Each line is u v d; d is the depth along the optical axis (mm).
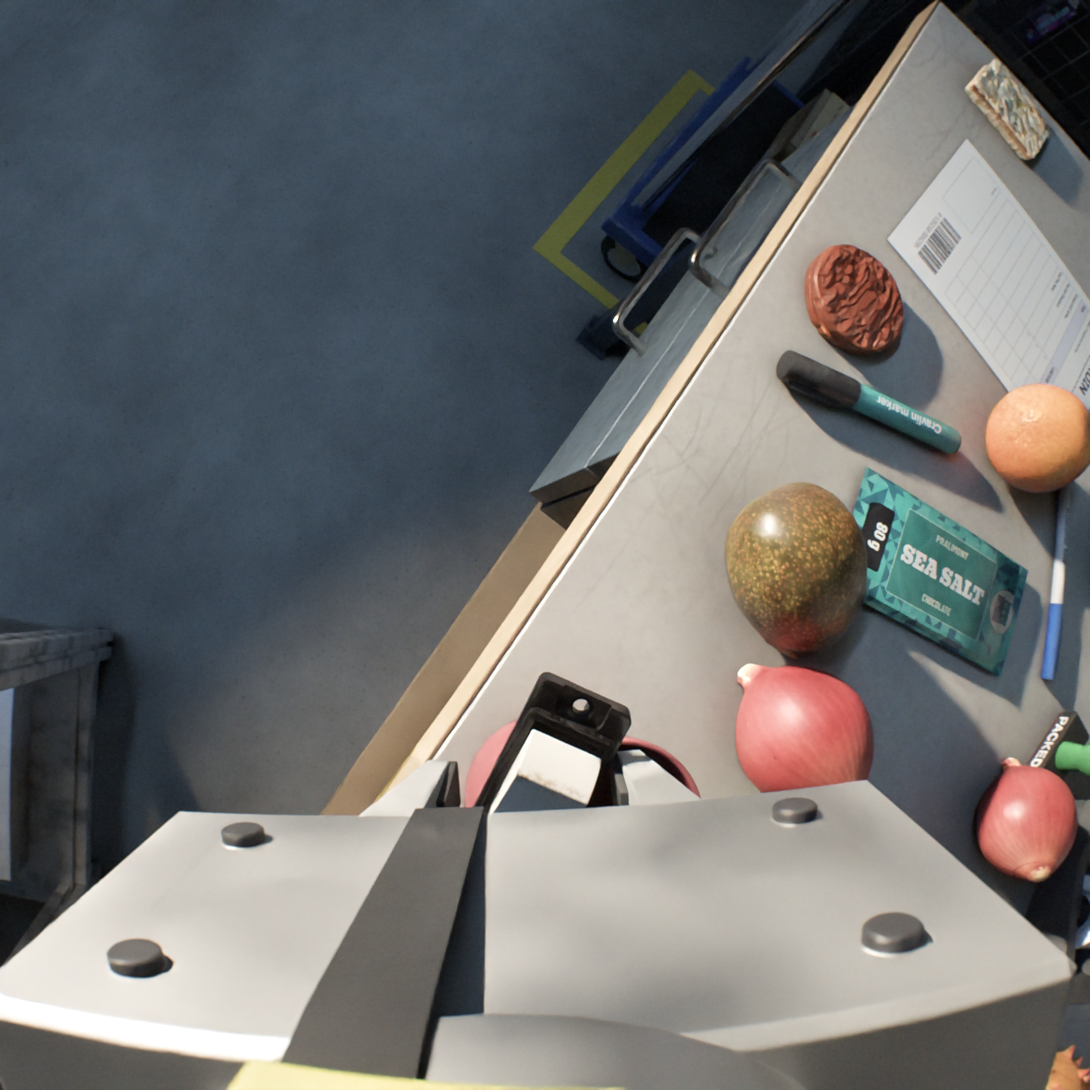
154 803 1182
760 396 500
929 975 66
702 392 489
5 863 889
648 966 75
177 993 69
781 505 426
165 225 1260
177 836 111
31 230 1191
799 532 416
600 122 1503
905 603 505
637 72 1539
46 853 994
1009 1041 62
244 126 1310
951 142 578
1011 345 569
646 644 465
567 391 1433
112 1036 61
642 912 87
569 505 758
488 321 1405
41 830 996
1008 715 540
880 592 499
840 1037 61
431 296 1380
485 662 452
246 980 73
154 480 1229
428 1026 59
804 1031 62
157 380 1241
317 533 1296
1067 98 1137
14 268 1179
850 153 543
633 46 1544
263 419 1286
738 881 92
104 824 1154
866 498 509
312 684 1273
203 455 1254
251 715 1241
